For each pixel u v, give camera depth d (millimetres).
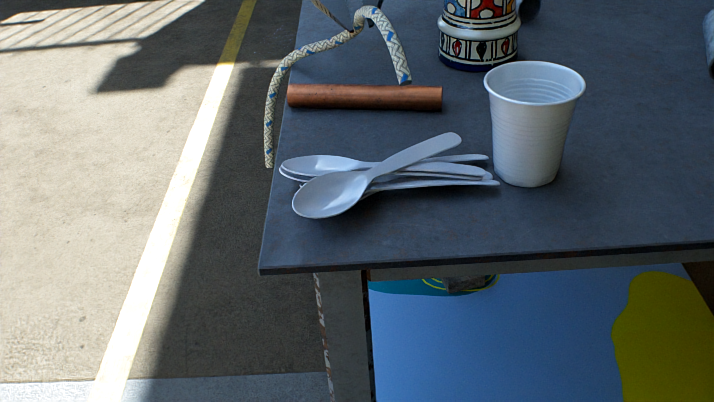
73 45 2511
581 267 478
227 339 1200
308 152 534
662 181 469
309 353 1160
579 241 421
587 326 905
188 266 1377
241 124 1880
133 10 2809
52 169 1744
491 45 623
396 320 940
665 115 547
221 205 1553
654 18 729
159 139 1839
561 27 721
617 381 825
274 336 1199
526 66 475
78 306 1296
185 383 1121
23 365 1174
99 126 1931
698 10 744
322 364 1138
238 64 2238
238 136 1823
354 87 579
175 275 1356
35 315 1281
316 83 640
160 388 1115
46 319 1270
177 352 1180
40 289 1345
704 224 426
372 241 435
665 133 524
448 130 549
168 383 1123
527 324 916
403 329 925
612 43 678
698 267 1161
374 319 944
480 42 620
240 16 2638
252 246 1419
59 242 1474
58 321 1264
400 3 817
